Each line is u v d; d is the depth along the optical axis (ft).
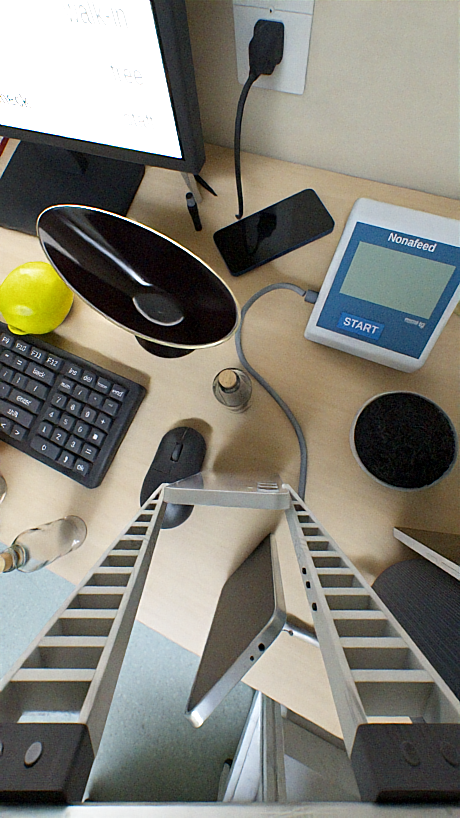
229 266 1.227
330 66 0.975
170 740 3.029
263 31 0.914
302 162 1.322
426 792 0.237
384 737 0.264
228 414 1.141
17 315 1.113
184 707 3.070
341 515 1.026
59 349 1.209
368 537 1.004
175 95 0.772
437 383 1.071
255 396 1.141
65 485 1.165
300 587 1.000
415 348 0.980
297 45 0.948
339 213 1.246
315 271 1.210
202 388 1.173
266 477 0.854
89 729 0.276
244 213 1.301
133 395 1.135
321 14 0.873
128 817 0.231
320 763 2.263
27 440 1.171
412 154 1.122
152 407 1.183
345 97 1.038
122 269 1.092
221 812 0.234
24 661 0.319
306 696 0.940
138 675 3.177
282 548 1.029
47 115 0.947
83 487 1.154
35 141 1.063
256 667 0.971
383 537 0.998
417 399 1.000
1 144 1.529
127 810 0.234
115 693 3.170
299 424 1.102
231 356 1.184
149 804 0.238
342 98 1.044
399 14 0.815
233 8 0.925
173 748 3.013
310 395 1.117
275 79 1.057
